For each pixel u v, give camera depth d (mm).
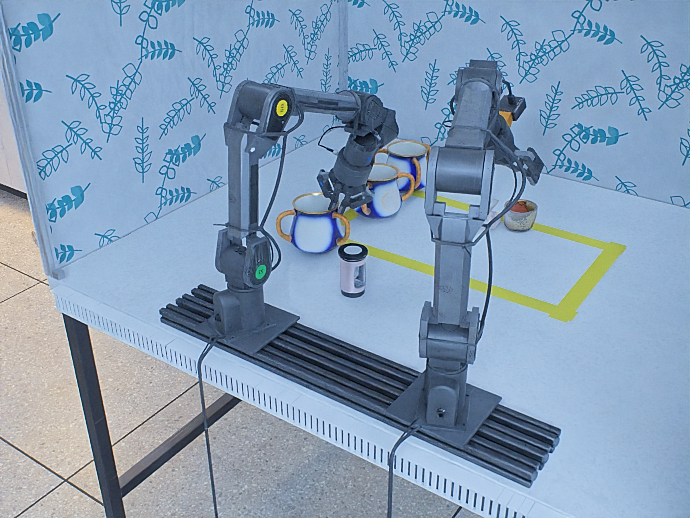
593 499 1126
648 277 1659
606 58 1908
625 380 1360
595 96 1961
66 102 1585
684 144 1886
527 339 1465
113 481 1957
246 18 1955
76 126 1622
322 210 1776
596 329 1494
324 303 1572
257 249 1342
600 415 1282
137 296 1595
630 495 1133
